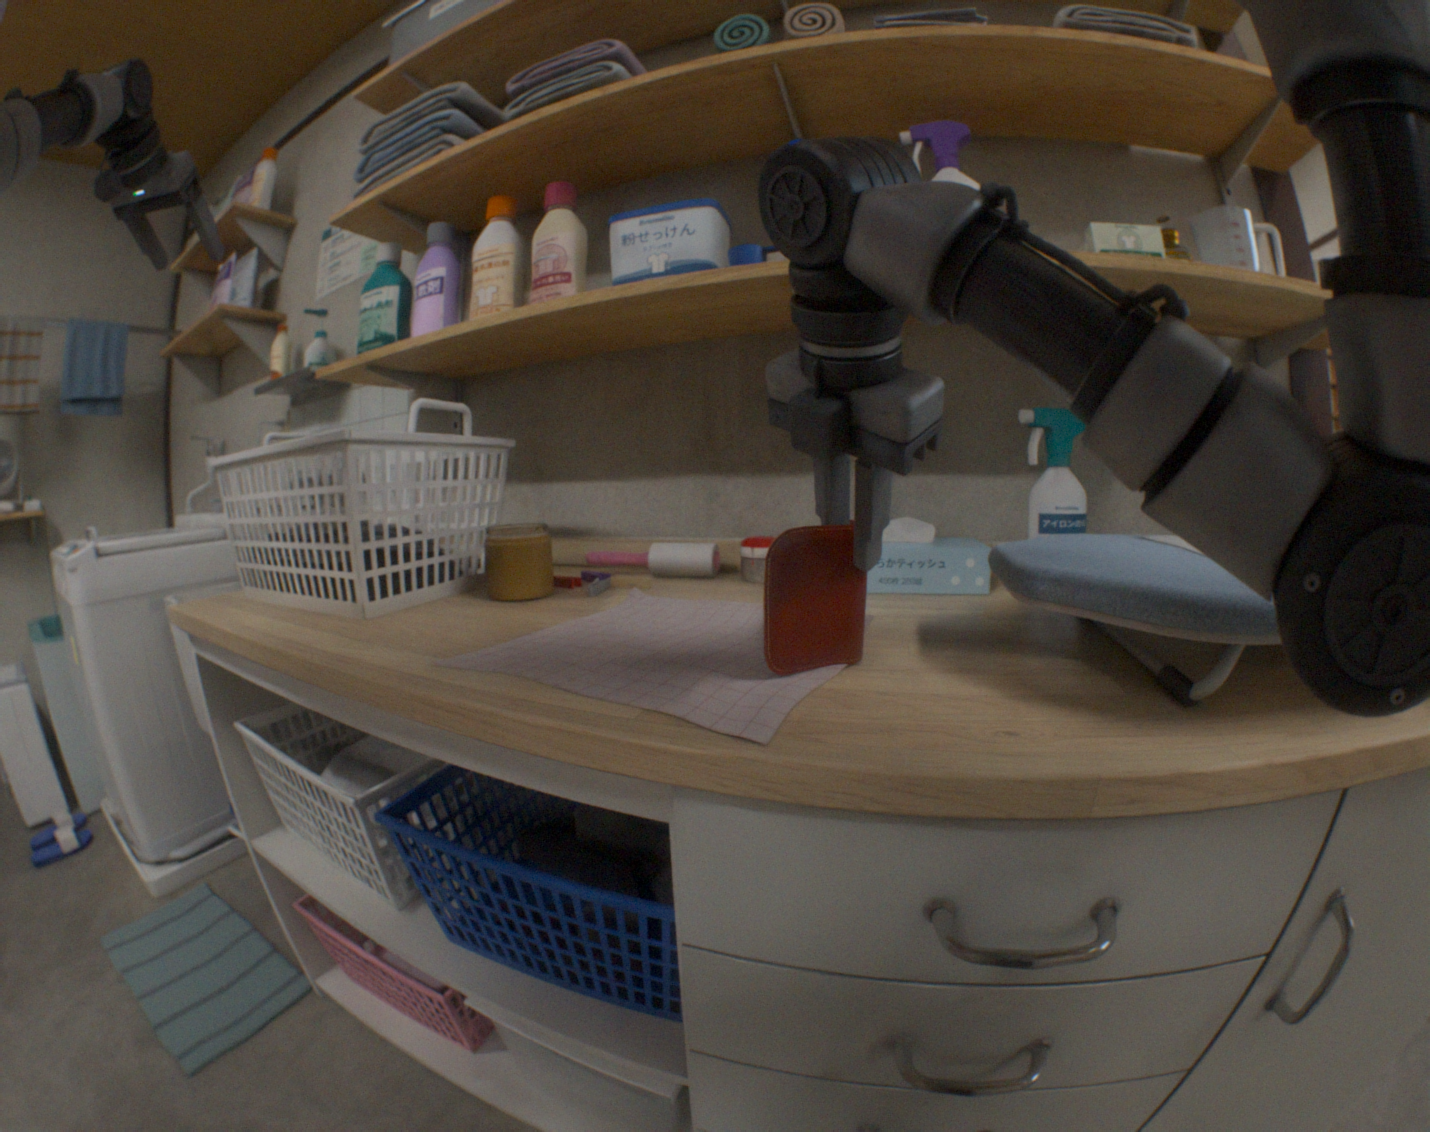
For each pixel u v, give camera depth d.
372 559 0.577
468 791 0.663
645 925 0.427
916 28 0.456
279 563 0.615
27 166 0.131
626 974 0.460
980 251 0.197
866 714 0.327
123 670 0.850
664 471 0.909
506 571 0.667
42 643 0.899
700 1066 0.348
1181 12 0.416
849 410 0.310
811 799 0.275
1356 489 0.095
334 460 0.532
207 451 1.414
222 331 1.222
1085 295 0.177
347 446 0.521
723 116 0.665
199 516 1.261
